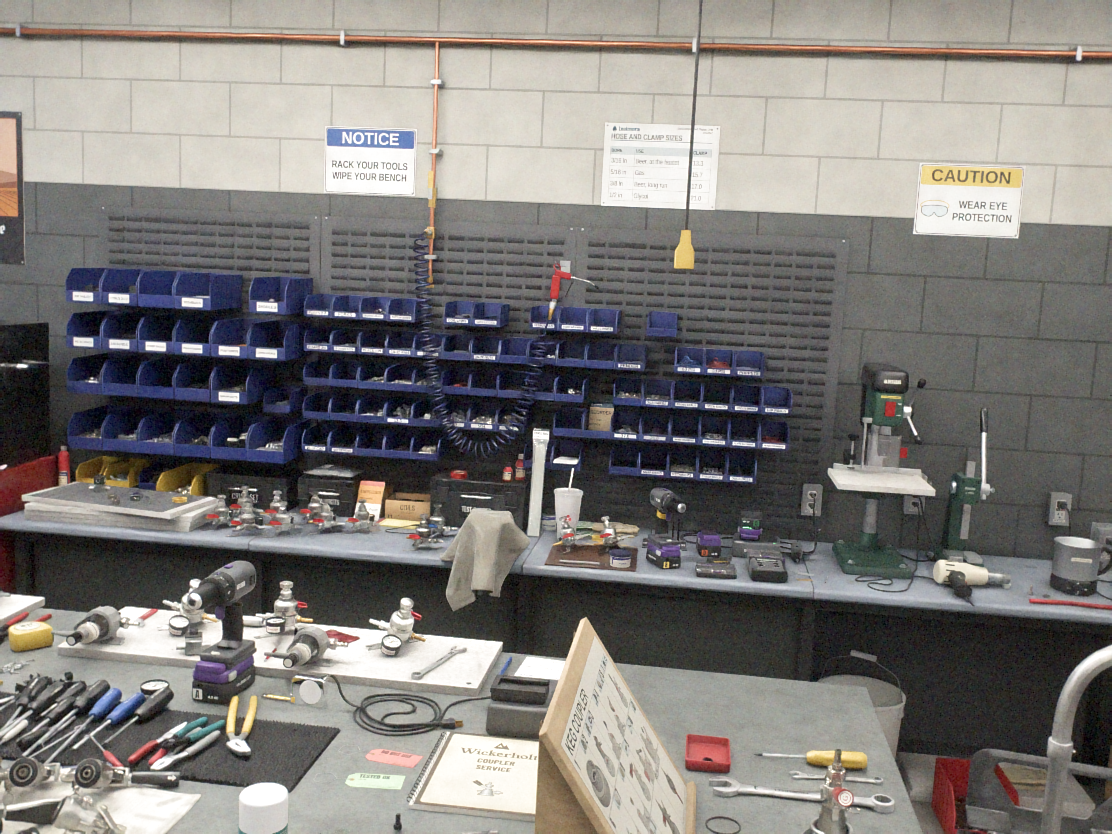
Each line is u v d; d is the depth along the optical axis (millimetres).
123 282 4130
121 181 4233
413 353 3949
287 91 4098
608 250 3999
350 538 3759
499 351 3904
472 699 2144
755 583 3450
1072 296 3812
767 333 3959
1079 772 3054
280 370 4232
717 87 3884
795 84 3846
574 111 3963
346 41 4011
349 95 4068
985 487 3700
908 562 3805
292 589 3799
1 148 4280
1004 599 3407
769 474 4025
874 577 3589
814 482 3998
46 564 3901
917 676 4009
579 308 4028
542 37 3945
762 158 3894
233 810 1690
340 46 4049
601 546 3799
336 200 4127
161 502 3825
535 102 3978
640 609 3623
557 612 3664
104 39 4169
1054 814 1963
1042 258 3809
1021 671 3955
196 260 4220
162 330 4164
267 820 1348
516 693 2007
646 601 3617
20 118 4253
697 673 2369
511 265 4055
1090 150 3743
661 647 3630
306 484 4062
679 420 4032
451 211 4072
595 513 4130
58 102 4227
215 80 4130
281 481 4059
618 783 1484
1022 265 3821
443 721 2024
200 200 4200
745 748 2003
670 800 1666
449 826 1674
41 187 4282
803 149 3871
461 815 1709
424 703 2136
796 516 4031
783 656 3577
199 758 1848
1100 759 4007
